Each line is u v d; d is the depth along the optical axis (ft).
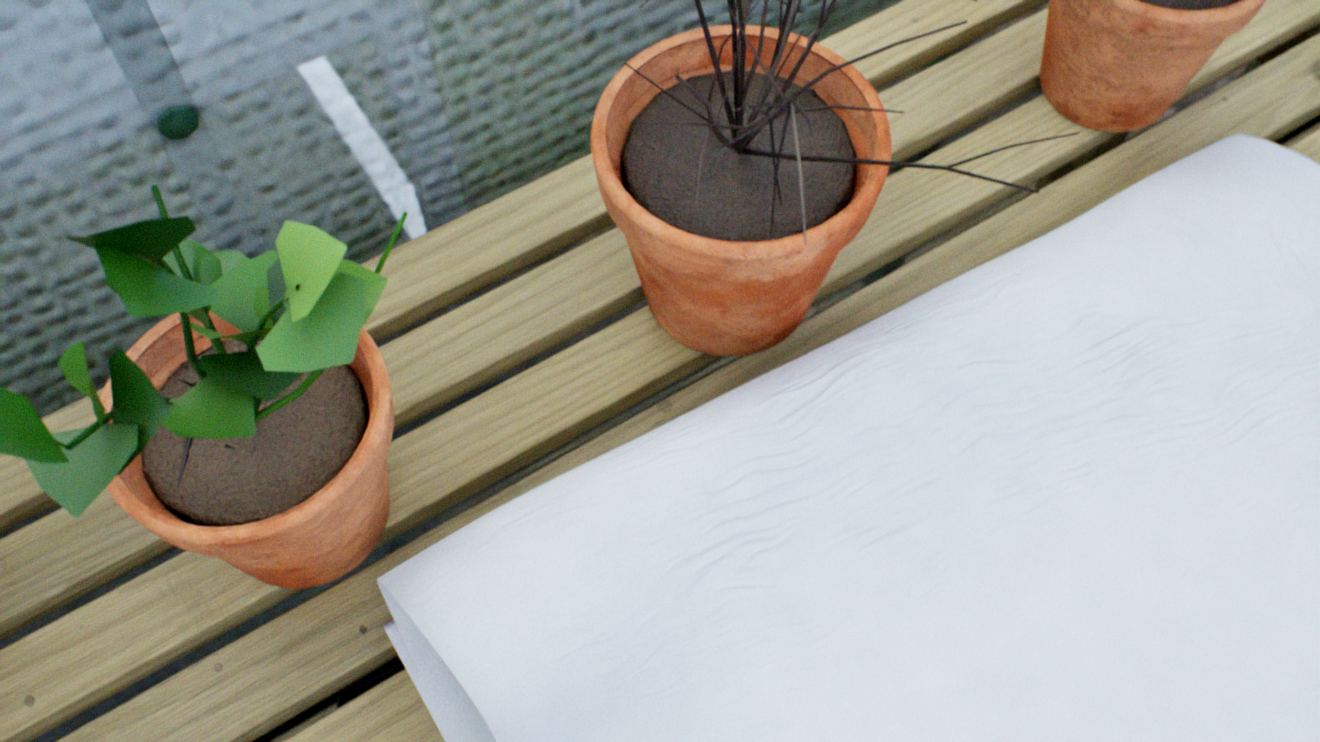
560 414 2.221
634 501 1.883
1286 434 2.150
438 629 1.731
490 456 2.177
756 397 2.020
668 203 1.970
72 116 3.010
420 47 3.521
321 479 1.773
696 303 2.075
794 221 1.946
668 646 1.848
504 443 2.190
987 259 2.399
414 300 2.349
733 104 2.072
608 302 2.352
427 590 1.785
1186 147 2.546
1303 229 2.244
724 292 2.006
